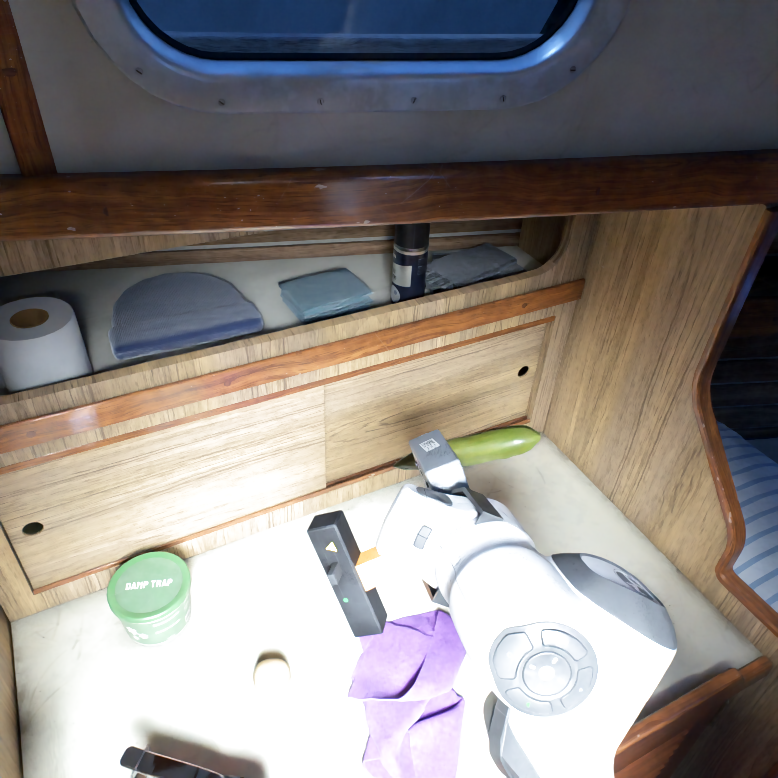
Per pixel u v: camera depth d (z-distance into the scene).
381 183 0.670
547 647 0.437
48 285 1.065
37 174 0.614
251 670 0.927
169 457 0.932
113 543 0.978
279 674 0.880
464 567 0.510
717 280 0.887
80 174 0.622
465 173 0.684
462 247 1.236
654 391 1.036
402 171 0.672
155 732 0.861
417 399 1.121
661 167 0.725
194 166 0.641
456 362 1.112
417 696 0.878
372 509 1.157
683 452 1.017
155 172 0.635
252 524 1.087
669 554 1.102
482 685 0.926
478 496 0.581
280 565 1.060
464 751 0.859
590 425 1.195
